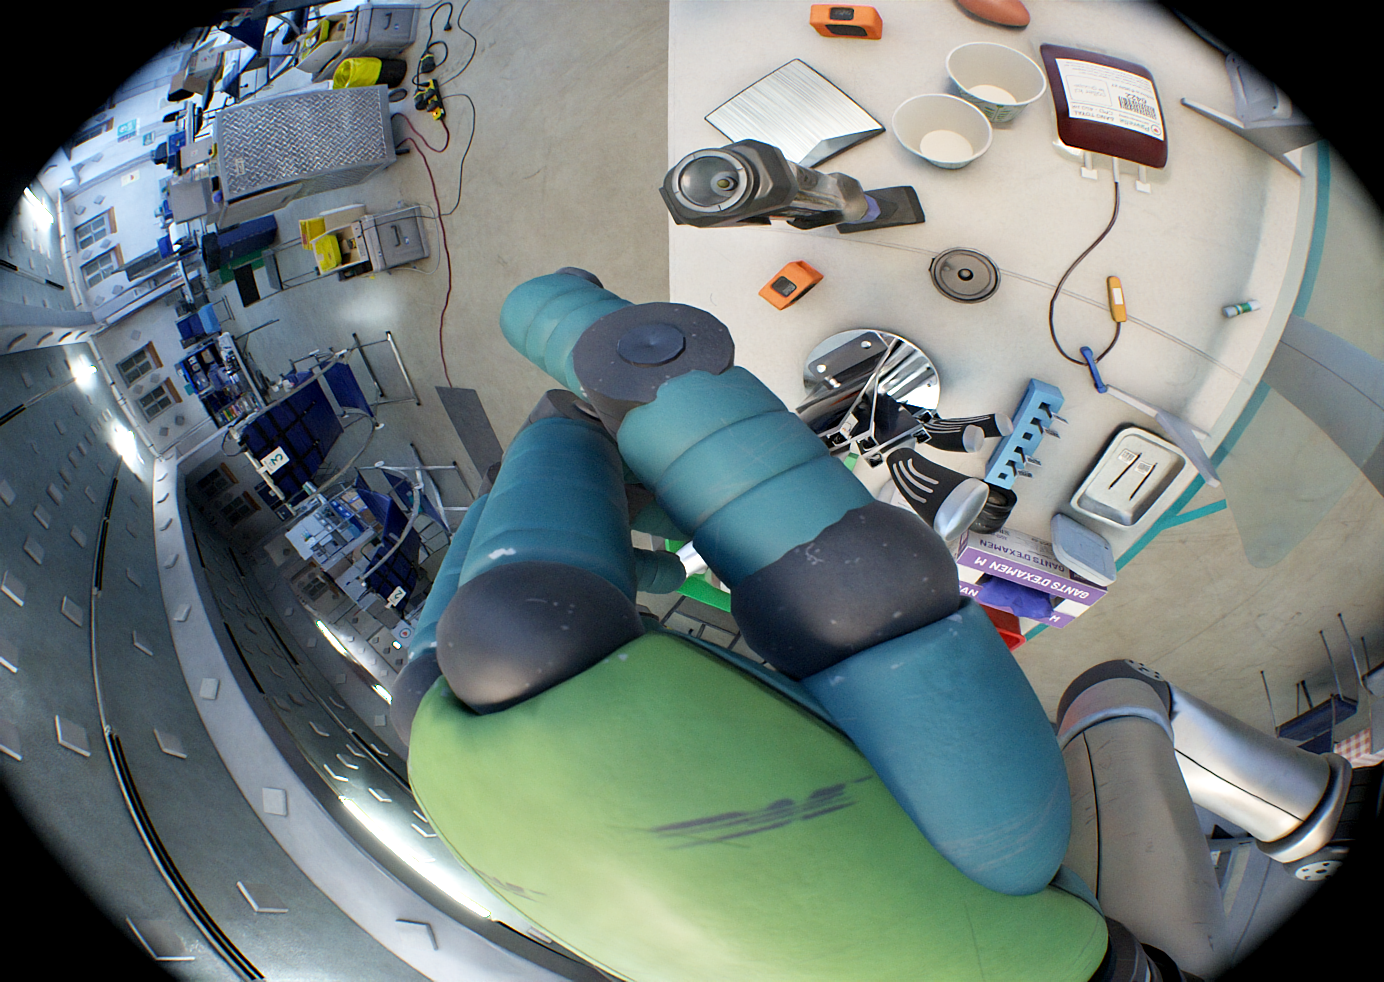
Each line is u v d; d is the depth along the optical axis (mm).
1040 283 307
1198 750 120
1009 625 618
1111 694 165
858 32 143
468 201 1257
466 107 849
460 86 752
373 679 12006
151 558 3394
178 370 5478
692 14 171
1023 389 402
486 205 1249
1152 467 351
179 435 6889
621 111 785
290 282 2525
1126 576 1123
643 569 107
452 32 471
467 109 857
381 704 7237
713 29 190
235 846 952
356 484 3061
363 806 3284
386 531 2632
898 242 354
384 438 3735
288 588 9430
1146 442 341
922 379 448
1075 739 146
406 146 1066
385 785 4464
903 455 266
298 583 12731
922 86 188
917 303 398
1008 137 196
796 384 559
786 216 202
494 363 1995
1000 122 186
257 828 1375
